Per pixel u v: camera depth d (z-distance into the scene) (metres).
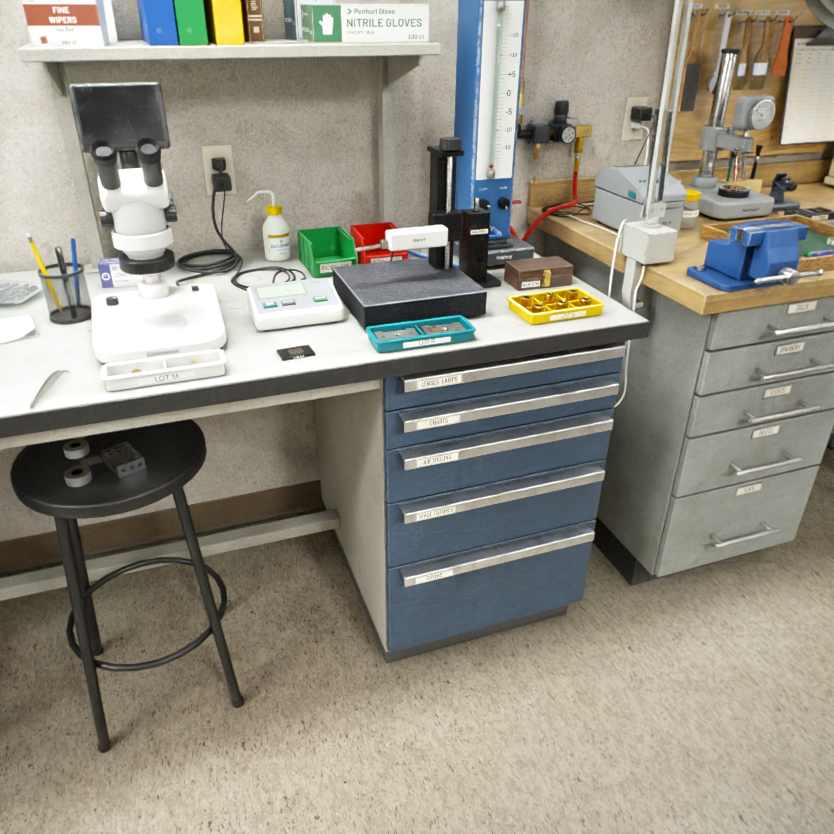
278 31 1.592
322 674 1.723
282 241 1.702
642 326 1.409
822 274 1.397
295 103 1.712
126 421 1.205
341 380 1.239
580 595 1.800
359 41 1.413
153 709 1.636
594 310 1.422
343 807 1.438
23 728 1.591
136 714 1.624
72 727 1.594
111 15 1.402
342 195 1.854
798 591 1.974
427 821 1.414
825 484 2.416
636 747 1.557
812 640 1.822
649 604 1.929
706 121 2.078
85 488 1.292
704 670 1.738
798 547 2.134
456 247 1.720
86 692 1.675
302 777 1.493
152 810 1.431
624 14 1.880
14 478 1.316
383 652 1.761
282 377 1.198
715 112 1.942
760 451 1.762
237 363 1.235
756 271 1.404
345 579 2.008
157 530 2.135
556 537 1.637
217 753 1.540
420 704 1.650
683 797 1.459
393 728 1.595
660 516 1.803
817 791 1.471
